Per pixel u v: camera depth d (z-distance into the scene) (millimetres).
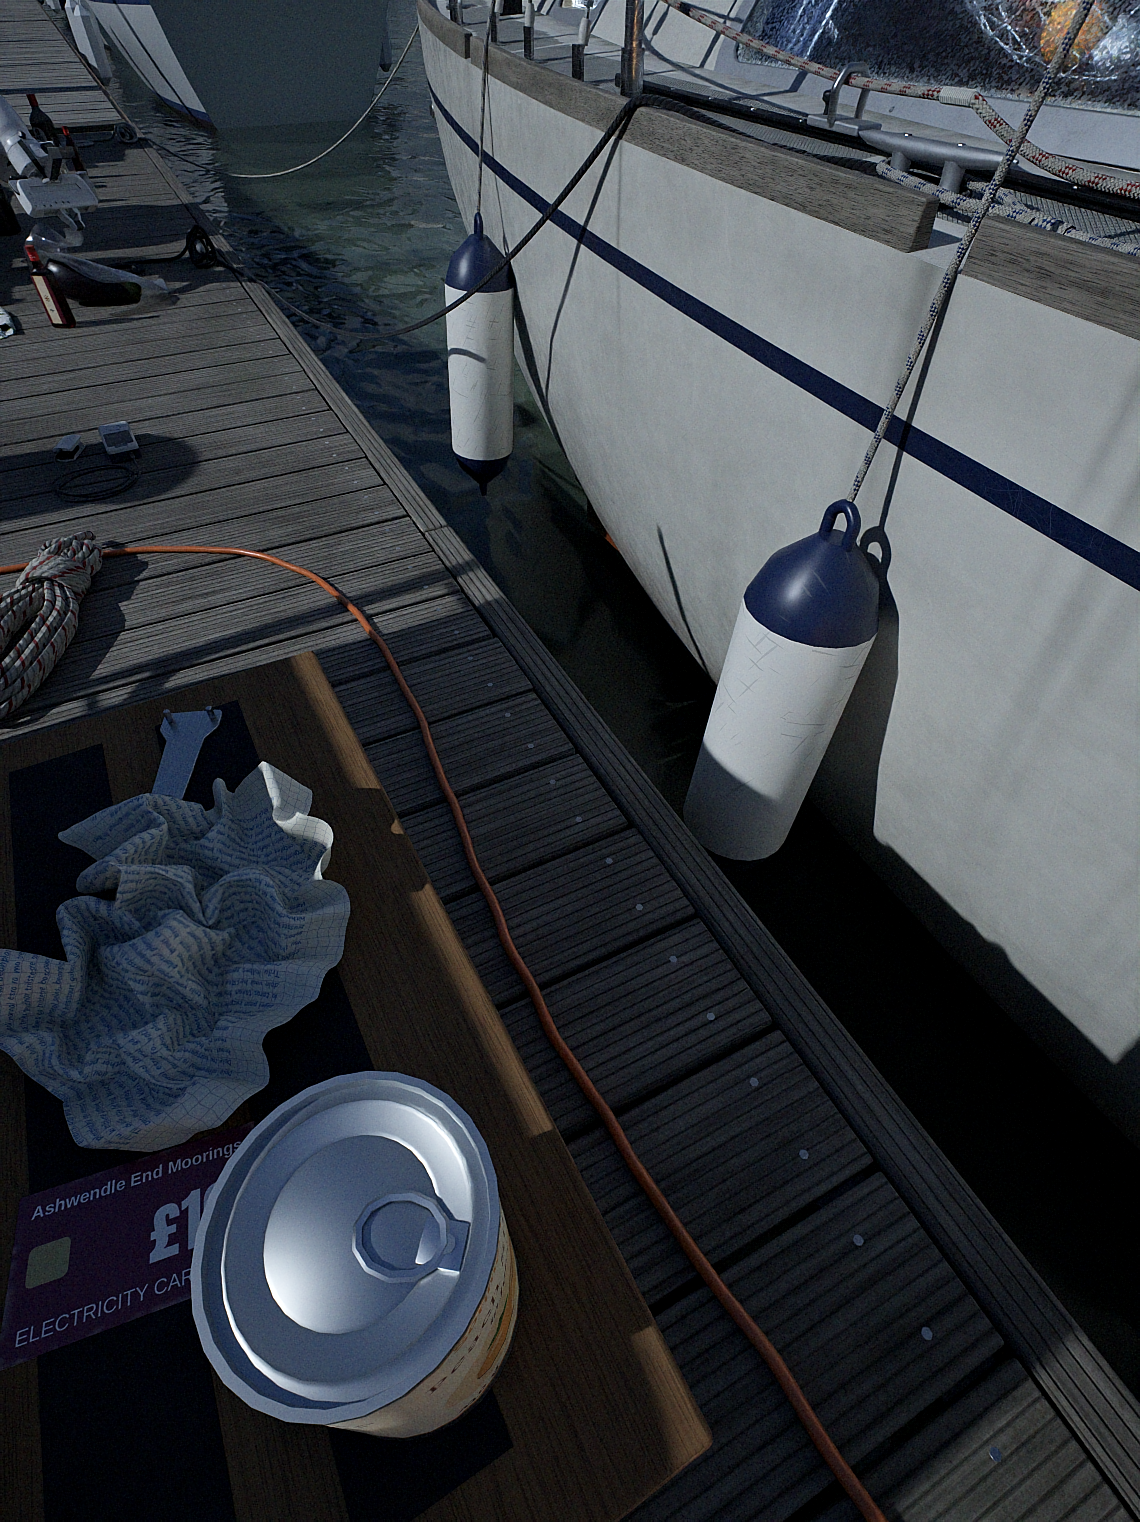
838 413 775
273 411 1574
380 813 414
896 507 749
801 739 861
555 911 736
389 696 955
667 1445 237
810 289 756
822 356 770
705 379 973
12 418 1559
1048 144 827
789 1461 464
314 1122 201
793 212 745
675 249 940
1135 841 650
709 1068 630
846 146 894
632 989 678
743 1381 490
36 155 1928
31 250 1829
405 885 381
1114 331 525
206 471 1388
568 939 714
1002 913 874
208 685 490
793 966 693
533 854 783
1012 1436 472
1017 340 585
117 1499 229
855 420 757
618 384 1219
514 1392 246
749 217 804
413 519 1269
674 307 980
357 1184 191
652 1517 448
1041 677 671
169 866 343
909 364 654
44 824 410
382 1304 174
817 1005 666
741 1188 568
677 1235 539
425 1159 195
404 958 353
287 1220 185
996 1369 498
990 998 1070
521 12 1922
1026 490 618
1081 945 770
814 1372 493
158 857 361
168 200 3021
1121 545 566
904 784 926
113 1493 230
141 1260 271
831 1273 530
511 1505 228
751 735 873
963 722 777
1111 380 535
